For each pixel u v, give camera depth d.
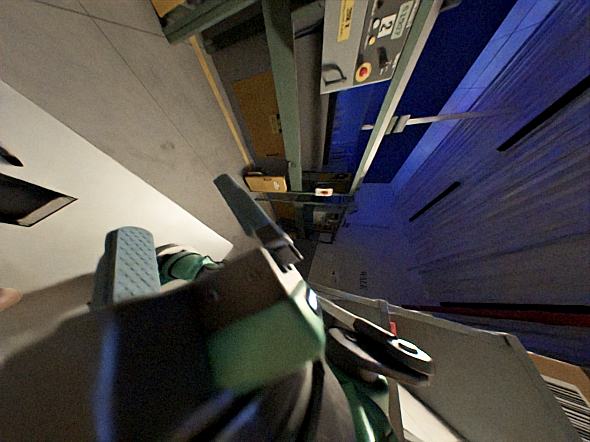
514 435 0.360
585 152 1.034
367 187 4.780
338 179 1.902
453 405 0.505
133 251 0.072
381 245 2.932
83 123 0.669
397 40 0.585
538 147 1.124
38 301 0.240
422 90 2.748
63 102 0.611
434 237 2.252
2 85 0.180
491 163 1.702
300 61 1.251
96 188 0.270
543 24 1.522
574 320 0.719
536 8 1.599
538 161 1.296
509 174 1.476
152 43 0.818
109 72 0.703
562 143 1.173
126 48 0.735
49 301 0.251
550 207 1.134
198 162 1.246
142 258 0.073
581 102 1.112
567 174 1.090
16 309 0.224
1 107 0.183
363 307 0.674
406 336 0.808
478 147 1.886
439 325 0.466
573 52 1.227
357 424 0.059
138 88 0.807
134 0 0.723
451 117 0.944
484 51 2.177
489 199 1.589
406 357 0.087
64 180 0.237
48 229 0.234
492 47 2.051
